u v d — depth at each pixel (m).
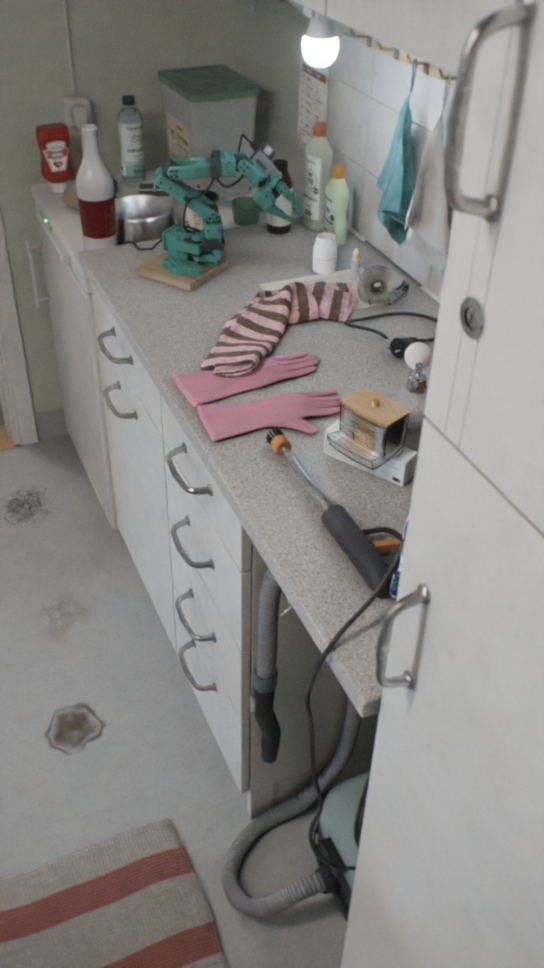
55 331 2.635
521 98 0.587
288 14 2.155
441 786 0.946
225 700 1.773
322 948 1.703
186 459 1.612
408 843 1.068
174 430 1.644
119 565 2.510
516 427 0.677
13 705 2.131
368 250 2.013
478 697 0.828
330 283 1.872
